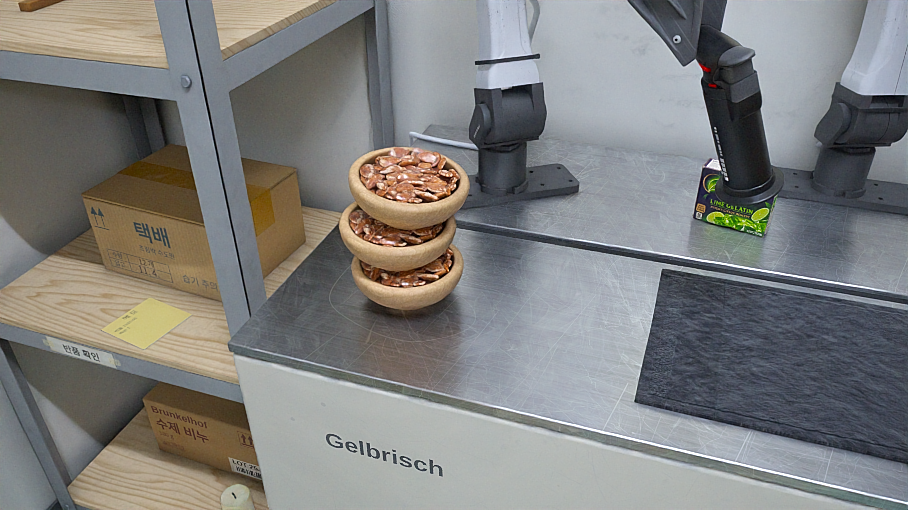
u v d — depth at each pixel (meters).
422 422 0.661
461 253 0.824
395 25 1.110
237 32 0.778
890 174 0.985
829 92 0.956
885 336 0.686
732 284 0.761
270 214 1.108
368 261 0.676
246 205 0.812
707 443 0.582
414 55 1.126
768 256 0.814
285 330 0.709
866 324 0.702
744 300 0.737
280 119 1.275
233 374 0.948
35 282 1.130
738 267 0.798
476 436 0.647
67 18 0.837
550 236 0.857
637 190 0.950
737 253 0.819
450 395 0.632
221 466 1.344
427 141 1.087
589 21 1.011
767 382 0.635
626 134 1.080
